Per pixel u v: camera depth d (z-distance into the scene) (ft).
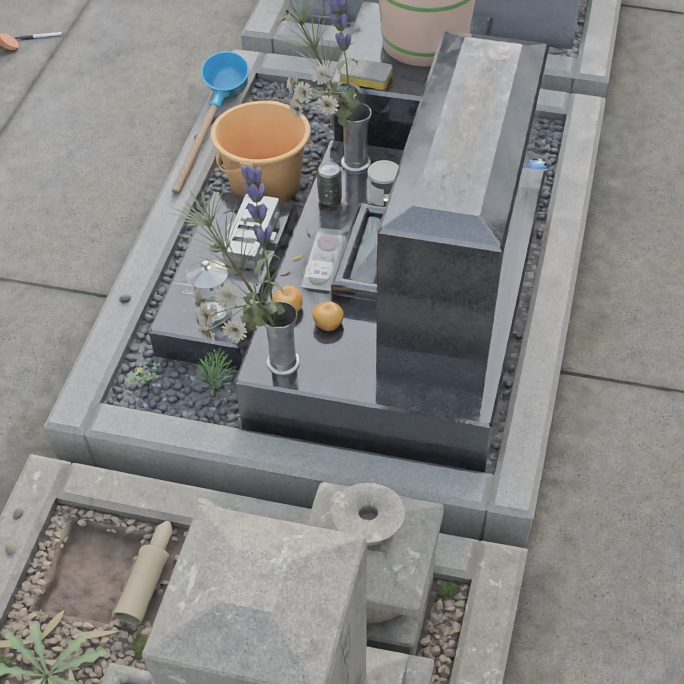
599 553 7.921
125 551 7.634
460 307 6.940
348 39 8.364
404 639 6.617
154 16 11.846
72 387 8.249
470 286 6.765
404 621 6.688
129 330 8.596
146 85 11.143
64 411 8.119
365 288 7.916
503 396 8.266
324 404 7.646
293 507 7.620
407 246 6.609
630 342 9.068
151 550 7.319
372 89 8.829
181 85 11.130
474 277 6.693
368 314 8.012
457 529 7.898
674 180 10.197
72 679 6.954
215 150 9.809
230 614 4.183
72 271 9.643
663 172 10.263
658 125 10.658
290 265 8.308
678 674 7.352
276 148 9.649
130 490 7.707
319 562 4.351
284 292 7.952
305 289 8.164
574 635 7.546
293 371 7.708
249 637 4.162
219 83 10.261
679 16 11.716
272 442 7.929
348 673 4.857
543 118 10.129
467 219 6.516
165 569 7.461
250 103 9.342
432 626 7.171
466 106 7.101
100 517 7.676
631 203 10.024
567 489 8.248
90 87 11.145
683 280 9.461
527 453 7.834
